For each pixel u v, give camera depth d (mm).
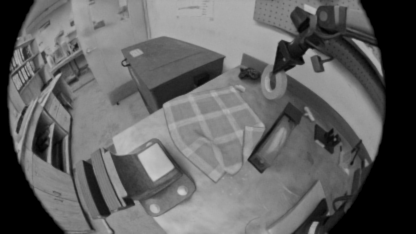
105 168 103
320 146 208
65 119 964
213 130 296
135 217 513
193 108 353
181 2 660
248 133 281
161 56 578
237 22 477
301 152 216
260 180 188
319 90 298
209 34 661
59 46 1223
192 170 220
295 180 162
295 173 177
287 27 294
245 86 440
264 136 267
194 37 779
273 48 411
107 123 1275
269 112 338
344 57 134
